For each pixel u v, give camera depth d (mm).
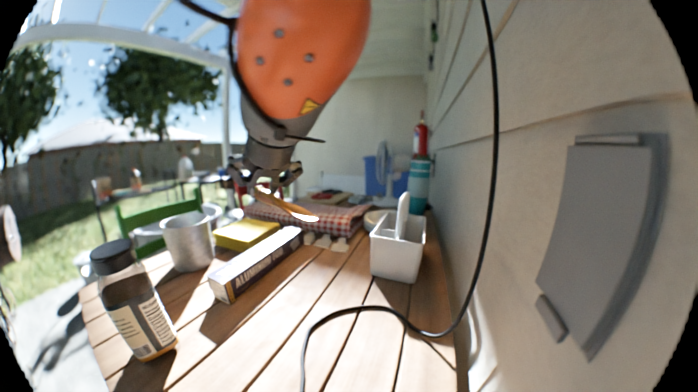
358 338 276
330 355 244
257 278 404
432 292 381
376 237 418
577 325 59
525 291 145
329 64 140
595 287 55
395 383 224
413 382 195
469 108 440
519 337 136
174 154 7085
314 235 680
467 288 336
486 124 312
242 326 288
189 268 405
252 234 563
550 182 136
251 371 203
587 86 69
